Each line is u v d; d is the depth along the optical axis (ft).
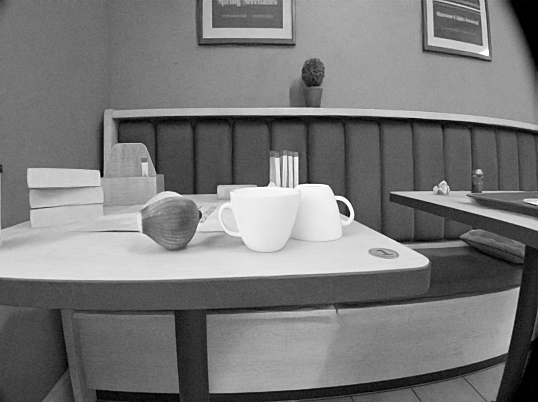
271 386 3.432
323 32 4.833
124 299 0.856
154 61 4.762
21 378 2.482
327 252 1.105
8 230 1.460
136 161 2.508
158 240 1.078
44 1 2.868
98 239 1.312
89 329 3.254
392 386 3.741
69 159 3.587
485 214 1.784
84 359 3.294
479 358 3.563
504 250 3.598
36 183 1.462
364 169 4.631
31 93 2.788
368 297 0.914
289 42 4.747
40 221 1.532
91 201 1.742
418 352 3.485
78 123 3.797
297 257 1.052
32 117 2.825
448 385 3.652
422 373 3.526
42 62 2.946
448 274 3.448
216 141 4.521
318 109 4.419
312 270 0.926
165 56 4.762
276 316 3.246
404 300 3.410
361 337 3.415
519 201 2.254
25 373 2.558
